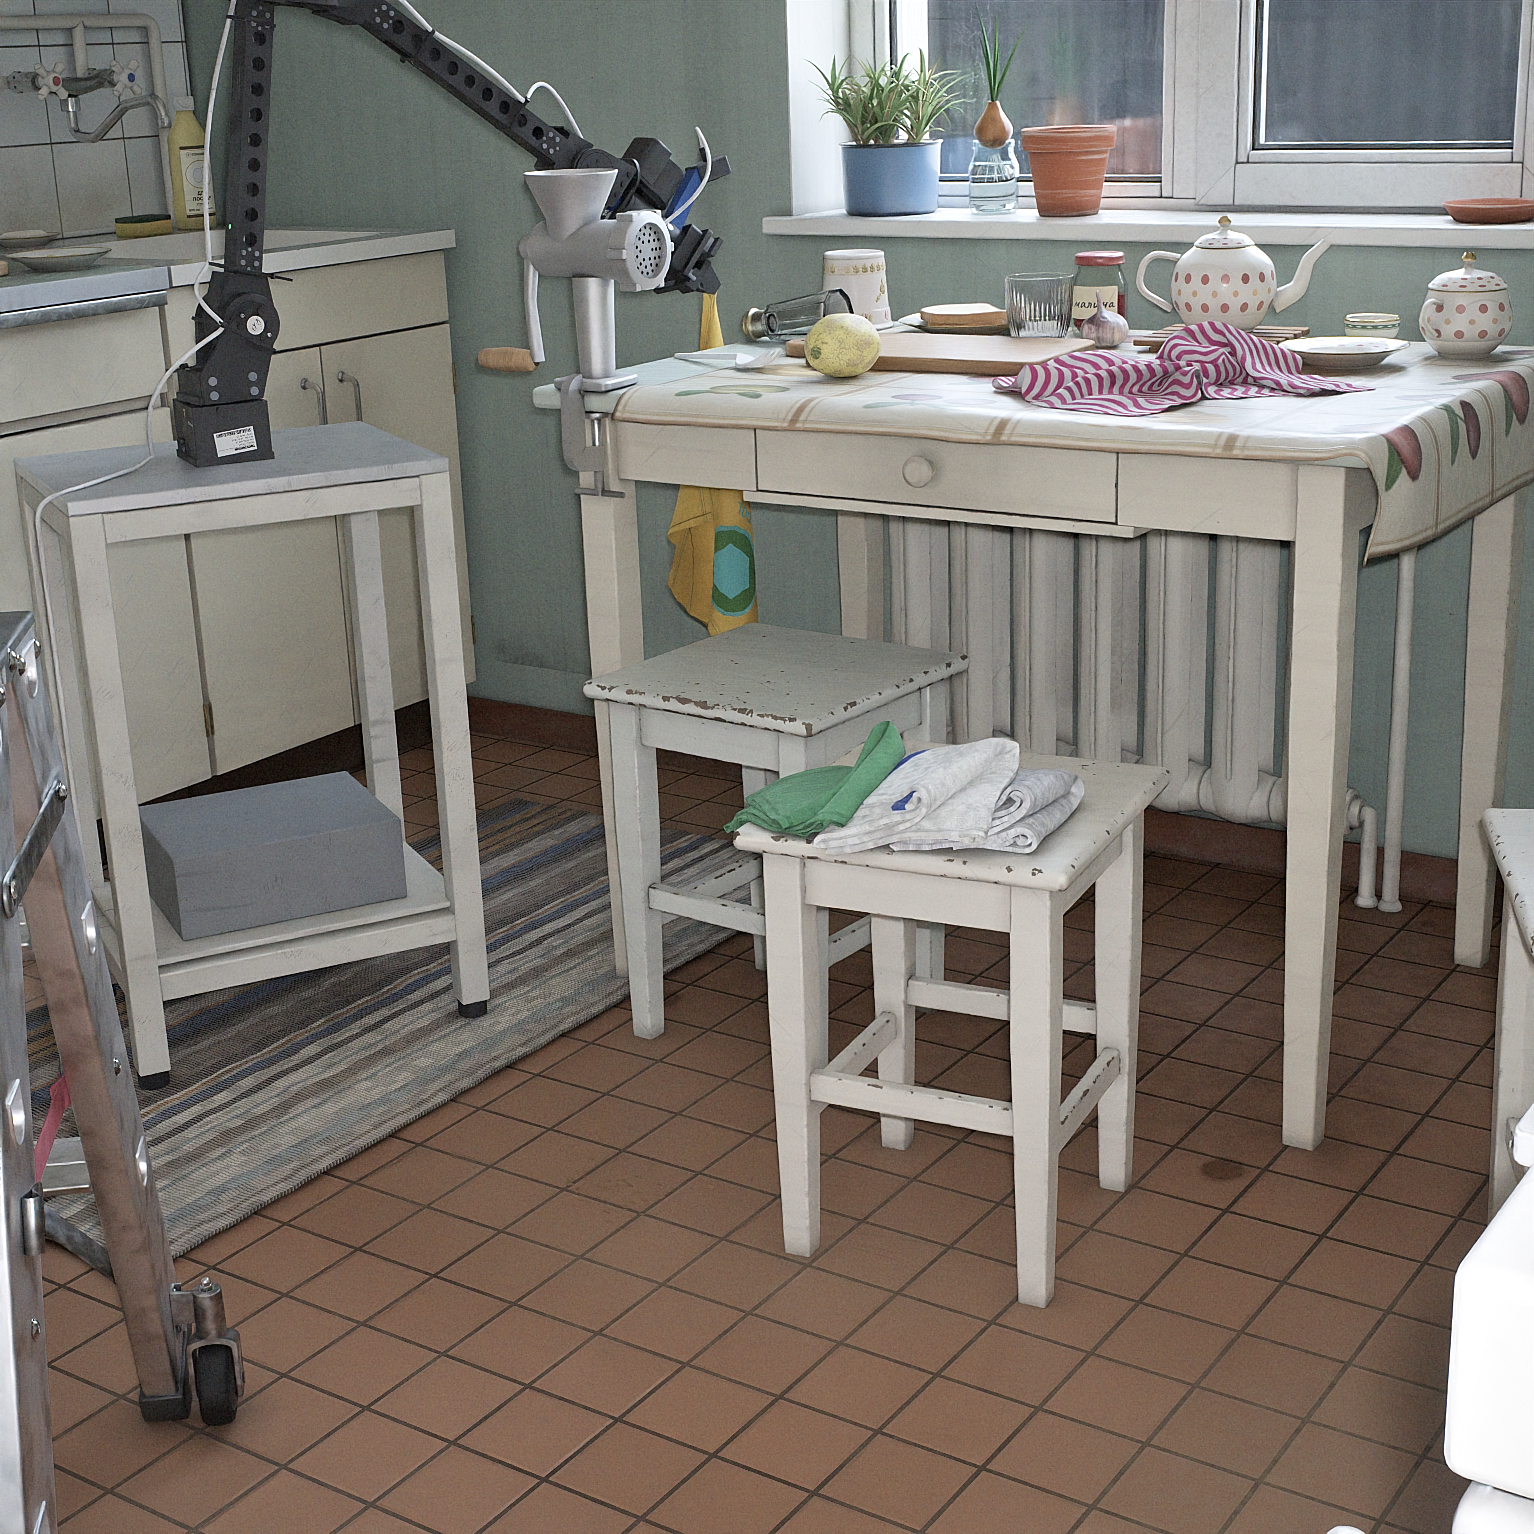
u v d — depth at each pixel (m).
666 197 2.858
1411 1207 2.264
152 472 2.544
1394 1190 2.298
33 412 3.074
